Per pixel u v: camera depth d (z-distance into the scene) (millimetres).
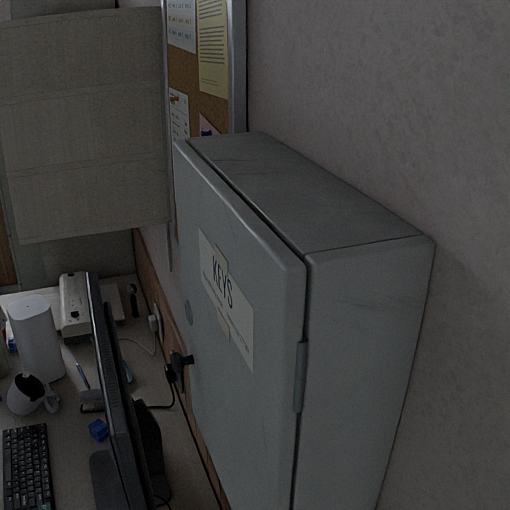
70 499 1052
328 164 375
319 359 273
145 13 868
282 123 443
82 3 1522
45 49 834
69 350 1561
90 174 970
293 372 272
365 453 331
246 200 327
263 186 343
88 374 1460
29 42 817
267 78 457
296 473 317
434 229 268
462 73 223
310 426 297
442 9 225
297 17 377
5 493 1032
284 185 345
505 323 225
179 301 1157
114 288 1845
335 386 288
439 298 273
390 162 298
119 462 722
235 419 396
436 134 252
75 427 1262
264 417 315
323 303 256
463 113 229
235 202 319
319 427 300
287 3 388
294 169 377
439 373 281
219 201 336
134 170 998
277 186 343
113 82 907
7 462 1111
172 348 1353
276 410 289
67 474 1118
